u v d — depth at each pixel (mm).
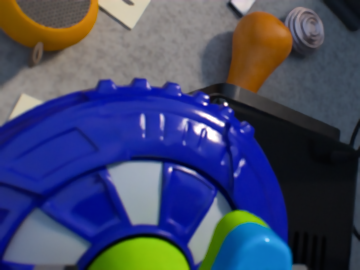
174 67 457
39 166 91
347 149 384
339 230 357
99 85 101
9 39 364
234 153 108
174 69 457
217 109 113
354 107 631
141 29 442
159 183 100
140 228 97
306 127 371
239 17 528
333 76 616
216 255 71
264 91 529
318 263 335
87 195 94
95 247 93
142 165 99
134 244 93
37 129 92
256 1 551
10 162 90
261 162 113
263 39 463
